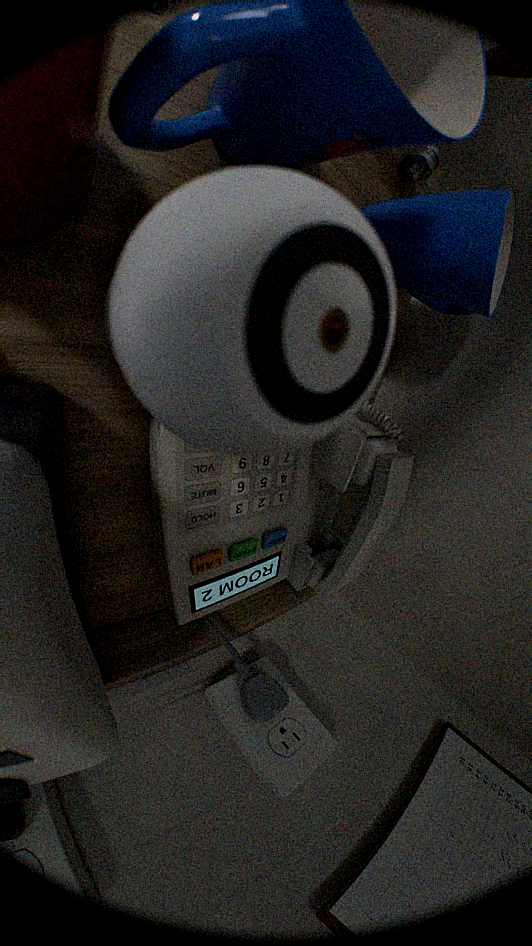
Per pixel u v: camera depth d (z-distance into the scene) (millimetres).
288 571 253
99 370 108
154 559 194
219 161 80
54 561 58
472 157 136
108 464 135
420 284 140
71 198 50
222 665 213
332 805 104
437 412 239
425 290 143
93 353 102
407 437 267
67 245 68
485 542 205
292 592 310
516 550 181
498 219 73
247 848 67
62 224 61
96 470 131
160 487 136
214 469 154
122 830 56
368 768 136
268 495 194
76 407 108
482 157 128
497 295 138
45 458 75
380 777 128
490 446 201
